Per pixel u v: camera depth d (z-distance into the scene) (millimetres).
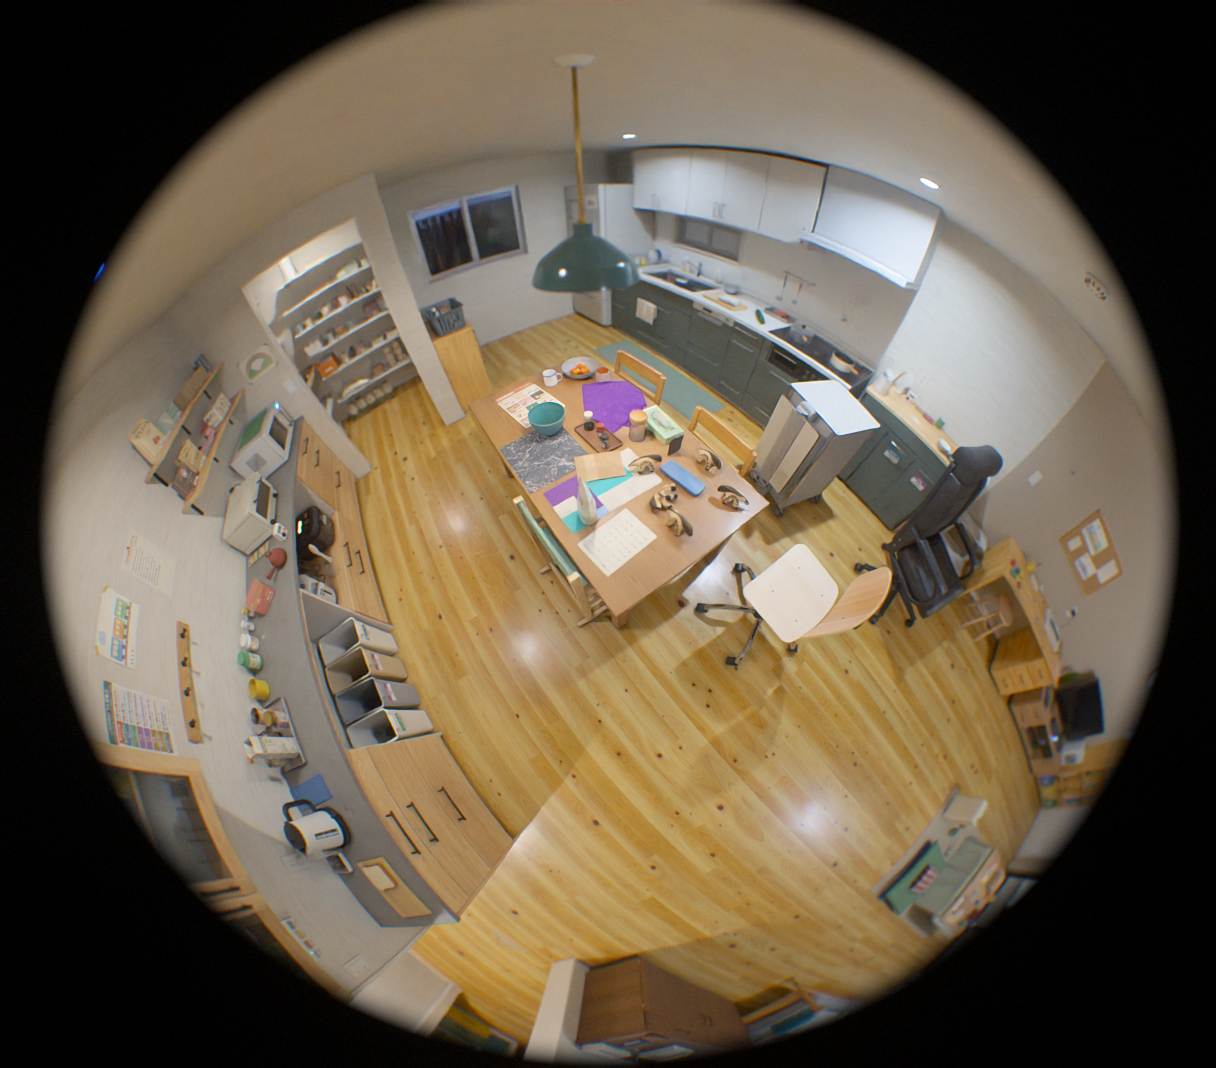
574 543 1253
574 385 1758
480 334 3244
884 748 1199
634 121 723
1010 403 865
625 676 1611
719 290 2332
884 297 1333
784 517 2090
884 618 1663
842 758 1235
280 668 764
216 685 474
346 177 545
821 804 1090
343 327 1986
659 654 1668
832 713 1397
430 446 2504
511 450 1507
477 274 2602
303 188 371
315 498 1529
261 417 1195
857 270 1362
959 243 567
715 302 2150
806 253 1590
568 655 1673
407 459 2441
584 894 885
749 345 2114
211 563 725
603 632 1739
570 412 1635
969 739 1002
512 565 1950
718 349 2403
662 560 1211
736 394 2556
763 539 2008
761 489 2070
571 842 1097
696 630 1729
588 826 1156
